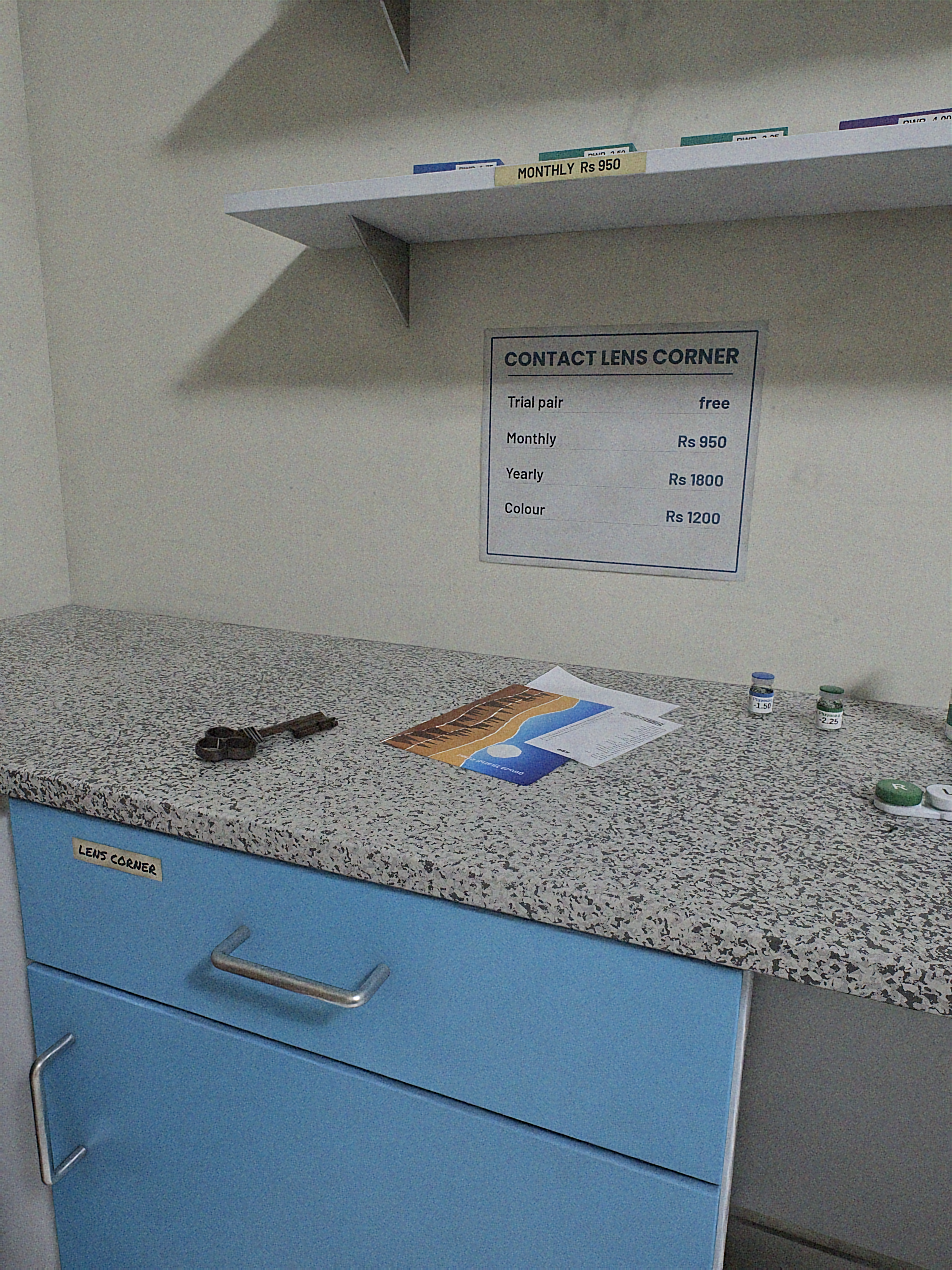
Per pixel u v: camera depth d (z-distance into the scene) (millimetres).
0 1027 742
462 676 897
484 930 510
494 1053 525
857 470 812
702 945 452
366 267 957
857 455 810
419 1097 555
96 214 1080
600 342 877
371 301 964
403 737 711
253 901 575
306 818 559
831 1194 958
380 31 898
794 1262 1000
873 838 547
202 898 593
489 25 855
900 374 783
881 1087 911
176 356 1078
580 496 918
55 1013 679
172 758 657
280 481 1058
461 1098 542
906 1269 959
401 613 1032
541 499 935
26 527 1150
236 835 561
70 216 1095
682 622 905
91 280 1104
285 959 575
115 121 1041
